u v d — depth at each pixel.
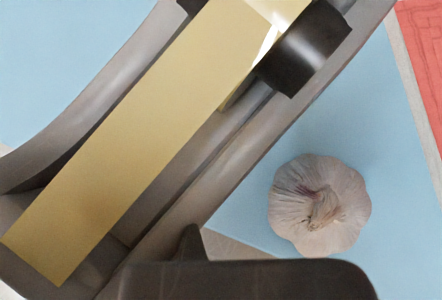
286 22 0.119
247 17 0.118
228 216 0.246
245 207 0.249
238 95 0.154
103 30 0.258
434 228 0.264
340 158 0.264
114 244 0.148
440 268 0.259
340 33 0.140
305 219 0.214
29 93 0.244
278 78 0.142
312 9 0.139
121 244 0.153
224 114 0.163
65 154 0.145
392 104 0.277
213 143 0.162
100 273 0.125
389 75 0.282
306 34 0.136
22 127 0.239
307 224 0.214
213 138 0.162
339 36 0.139
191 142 0.161
